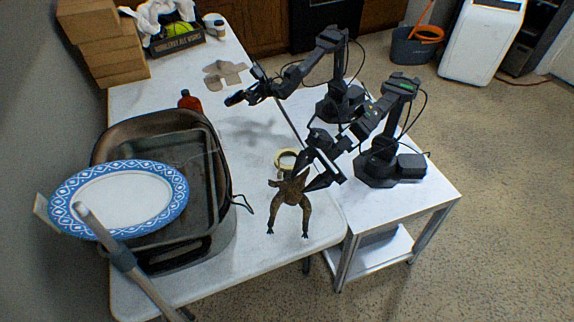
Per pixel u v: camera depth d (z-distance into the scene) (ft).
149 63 5.624
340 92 4.717
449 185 4.056
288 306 5.068
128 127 3.467
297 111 5.108
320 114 5.005
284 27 9.492
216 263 3.082
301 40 9.881
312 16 9.409
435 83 9.255
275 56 10.390
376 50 10.594
